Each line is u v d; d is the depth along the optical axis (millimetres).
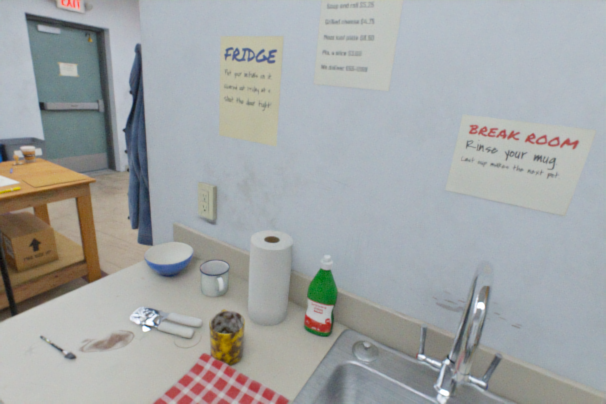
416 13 639
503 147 615
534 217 616
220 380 679
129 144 1284
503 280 670
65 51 4318
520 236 636
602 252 574
